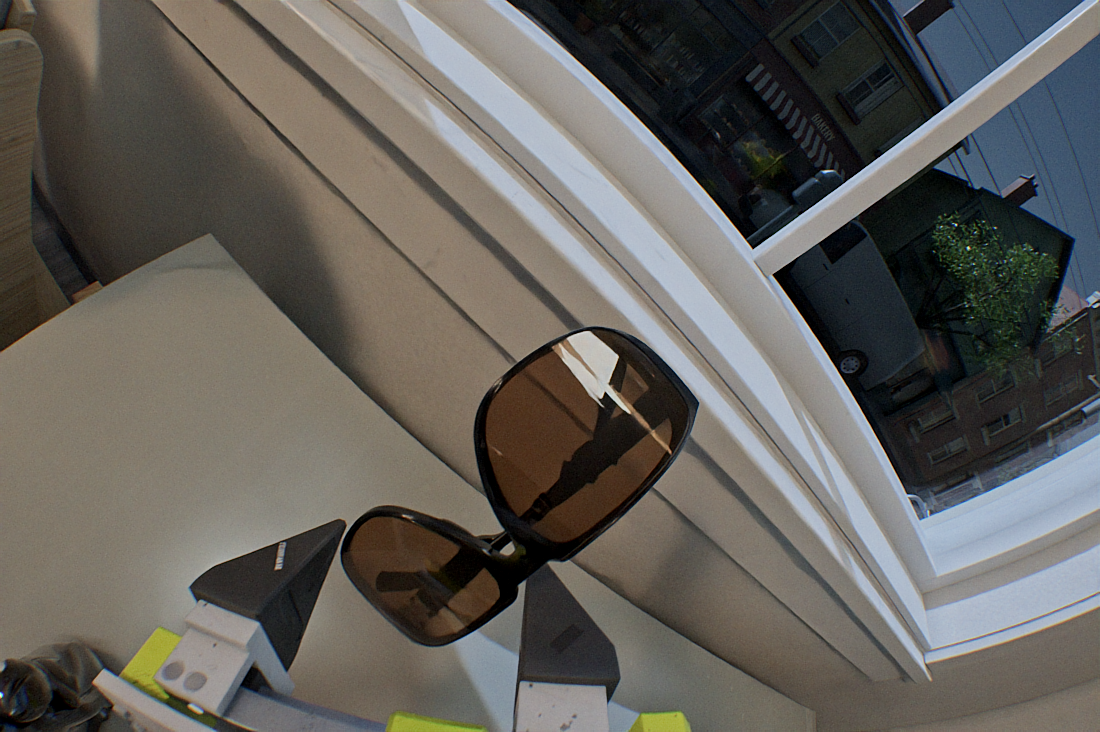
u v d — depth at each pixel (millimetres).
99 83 281
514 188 208
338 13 187
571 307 223
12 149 118
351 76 182
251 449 218
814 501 280
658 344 223
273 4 165
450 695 215
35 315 207
